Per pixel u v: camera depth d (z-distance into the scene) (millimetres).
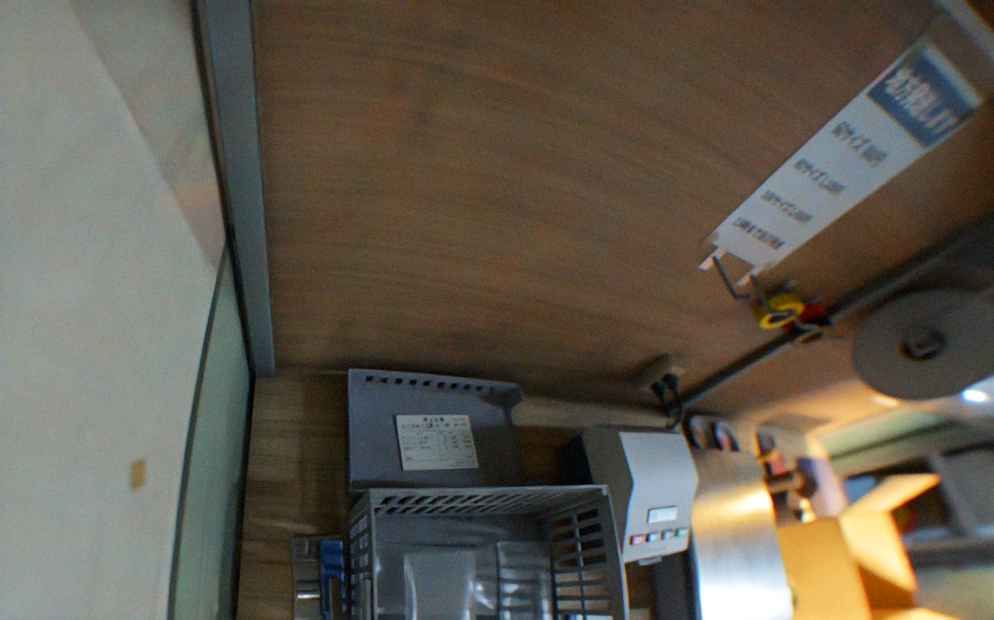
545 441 555
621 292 342
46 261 94
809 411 462
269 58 183
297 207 316
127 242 145
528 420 568
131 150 130
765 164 146
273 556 501
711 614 339
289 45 173
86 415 130
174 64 147
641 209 236
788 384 402
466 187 271
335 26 159
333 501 526
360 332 500
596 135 189
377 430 558
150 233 168
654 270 296
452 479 531
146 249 166
